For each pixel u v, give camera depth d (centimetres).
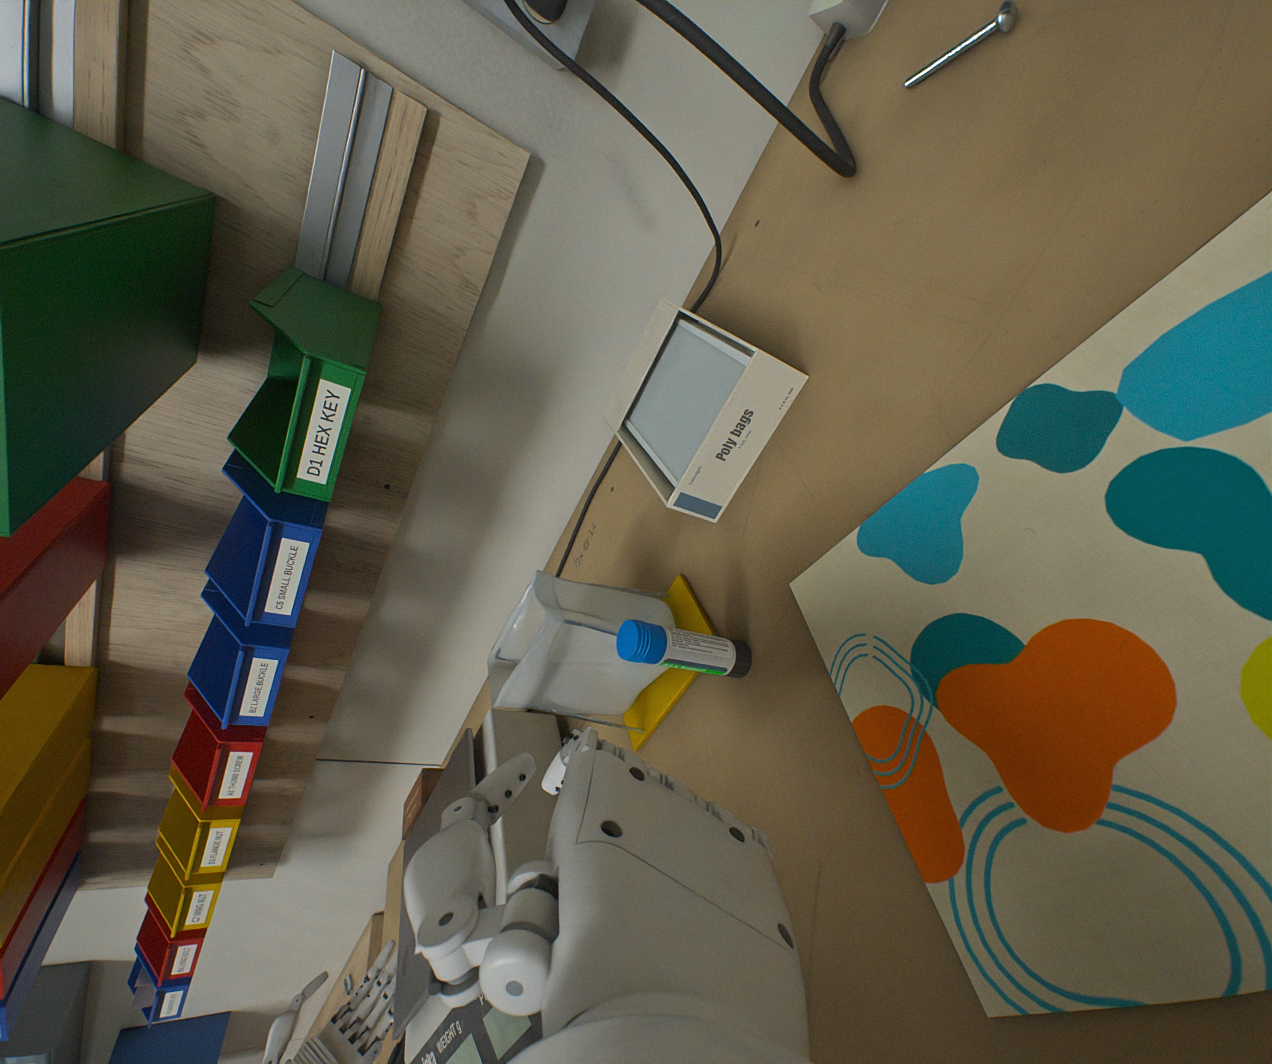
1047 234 26.4
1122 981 18.1
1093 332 23.6
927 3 37.5
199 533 57.2
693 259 56.0
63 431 28.5
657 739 42.9
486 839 16.9
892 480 30.3
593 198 50.5
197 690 52.0
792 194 45.4
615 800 15.7
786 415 39.3
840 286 37.7
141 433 50.3
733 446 39.6
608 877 13.0
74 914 91.3
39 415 26.0
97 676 62.5
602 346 58.8
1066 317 24.7
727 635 38.9
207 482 54.4
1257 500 18.2
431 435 59.6
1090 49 27.1
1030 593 22.9
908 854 24.7
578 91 45.7
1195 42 23.3
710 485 41.0
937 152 33.4
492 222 47.8
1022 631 22.8
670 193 51.9
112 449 50.5
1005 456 25.1
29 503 27.2
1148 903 18.0
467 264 49.2
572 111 46.4
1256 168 20.6
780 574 35.9
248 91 39.5
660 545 49.7
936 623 26.0
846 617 30.4
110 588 58.2
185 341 42.9
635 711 45.4
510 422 61.1
